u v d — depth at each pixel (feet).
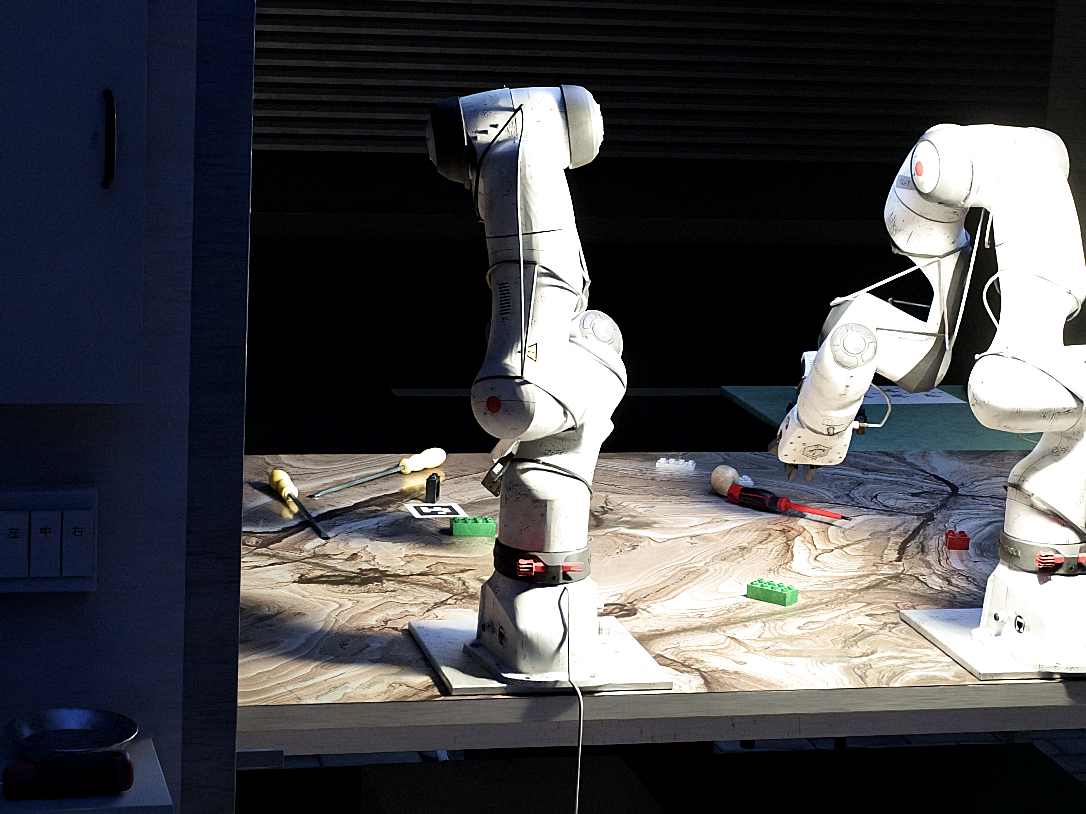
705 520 13.310
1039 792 14.740
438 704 10.263
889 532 13.249
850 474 14.500
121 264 6.795
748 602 11.847
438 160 10.674
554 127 10.628
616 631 11.153
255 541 12.480
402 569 12.115
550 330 10.375
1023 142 11.219
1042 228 11.069
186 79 7.057
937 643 11.285
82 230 6.752
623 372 10.809
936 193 11.358
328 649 10.840
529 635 10.403
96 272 6.784
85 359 6.823
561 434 10.657
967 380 17.334
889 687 10.712
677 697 10.497
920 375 12.371
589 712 10.421
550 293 10.403
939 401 17.005
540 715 10.374
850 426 12.735
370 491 13.574
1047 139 11.502
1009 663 10.970
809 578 12.304
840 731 10.735
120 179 6.749
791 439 12.770
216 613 7.438
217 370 7.293
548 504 10.533
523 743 10.417
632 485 13.989
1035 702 10.883
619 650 10.884
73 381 6.827
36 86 6.649
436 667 10.588
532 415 10.255
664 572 12.285
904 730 10.803
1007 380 10.876
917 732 10.819
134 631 7.339
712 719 10.589
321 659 10.701
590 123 10.655
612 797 13.203
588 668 10.455
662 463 14.446
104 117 6.707
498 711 10.328
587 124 10.650
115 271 6.795
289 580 11.840
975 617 11.635
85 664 7.324
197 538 7.379
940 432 16.053
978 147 11.322
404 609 11.471
